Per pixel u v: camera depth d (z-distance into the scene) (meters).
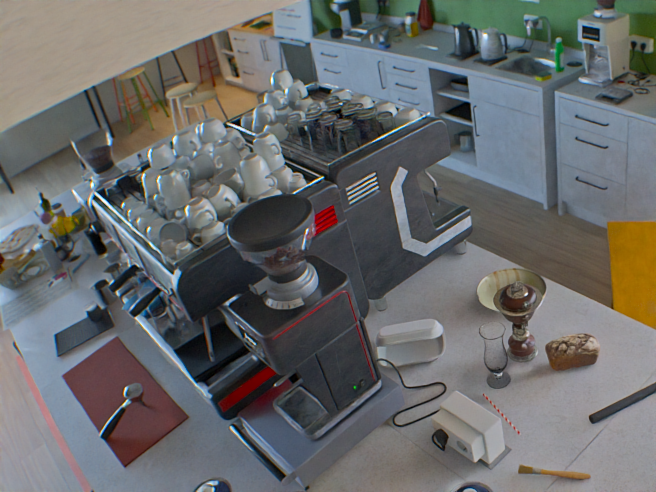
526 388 1.970
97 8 0.857
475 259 2.471
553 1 4.008
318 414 1.742
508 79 3.889
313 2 5.658
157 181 1.643
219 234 1.604
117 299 2.413
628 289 2.581
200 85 7.056
